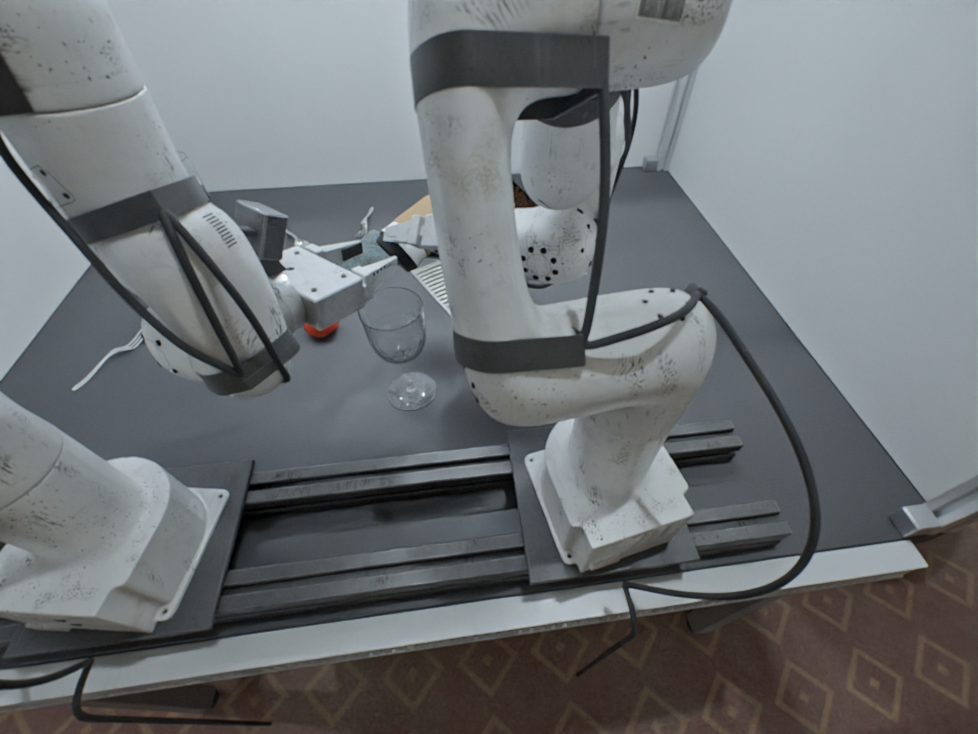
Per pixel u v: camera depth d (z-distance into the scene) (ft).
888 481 1.824
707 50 0.786
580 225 1.439
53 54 0.735
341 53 2.771
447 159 0.716
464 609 1.519
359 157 3.268
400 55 2.819
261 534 1.672
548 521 1.541
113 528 1.239
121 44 0.829
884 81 1.770
